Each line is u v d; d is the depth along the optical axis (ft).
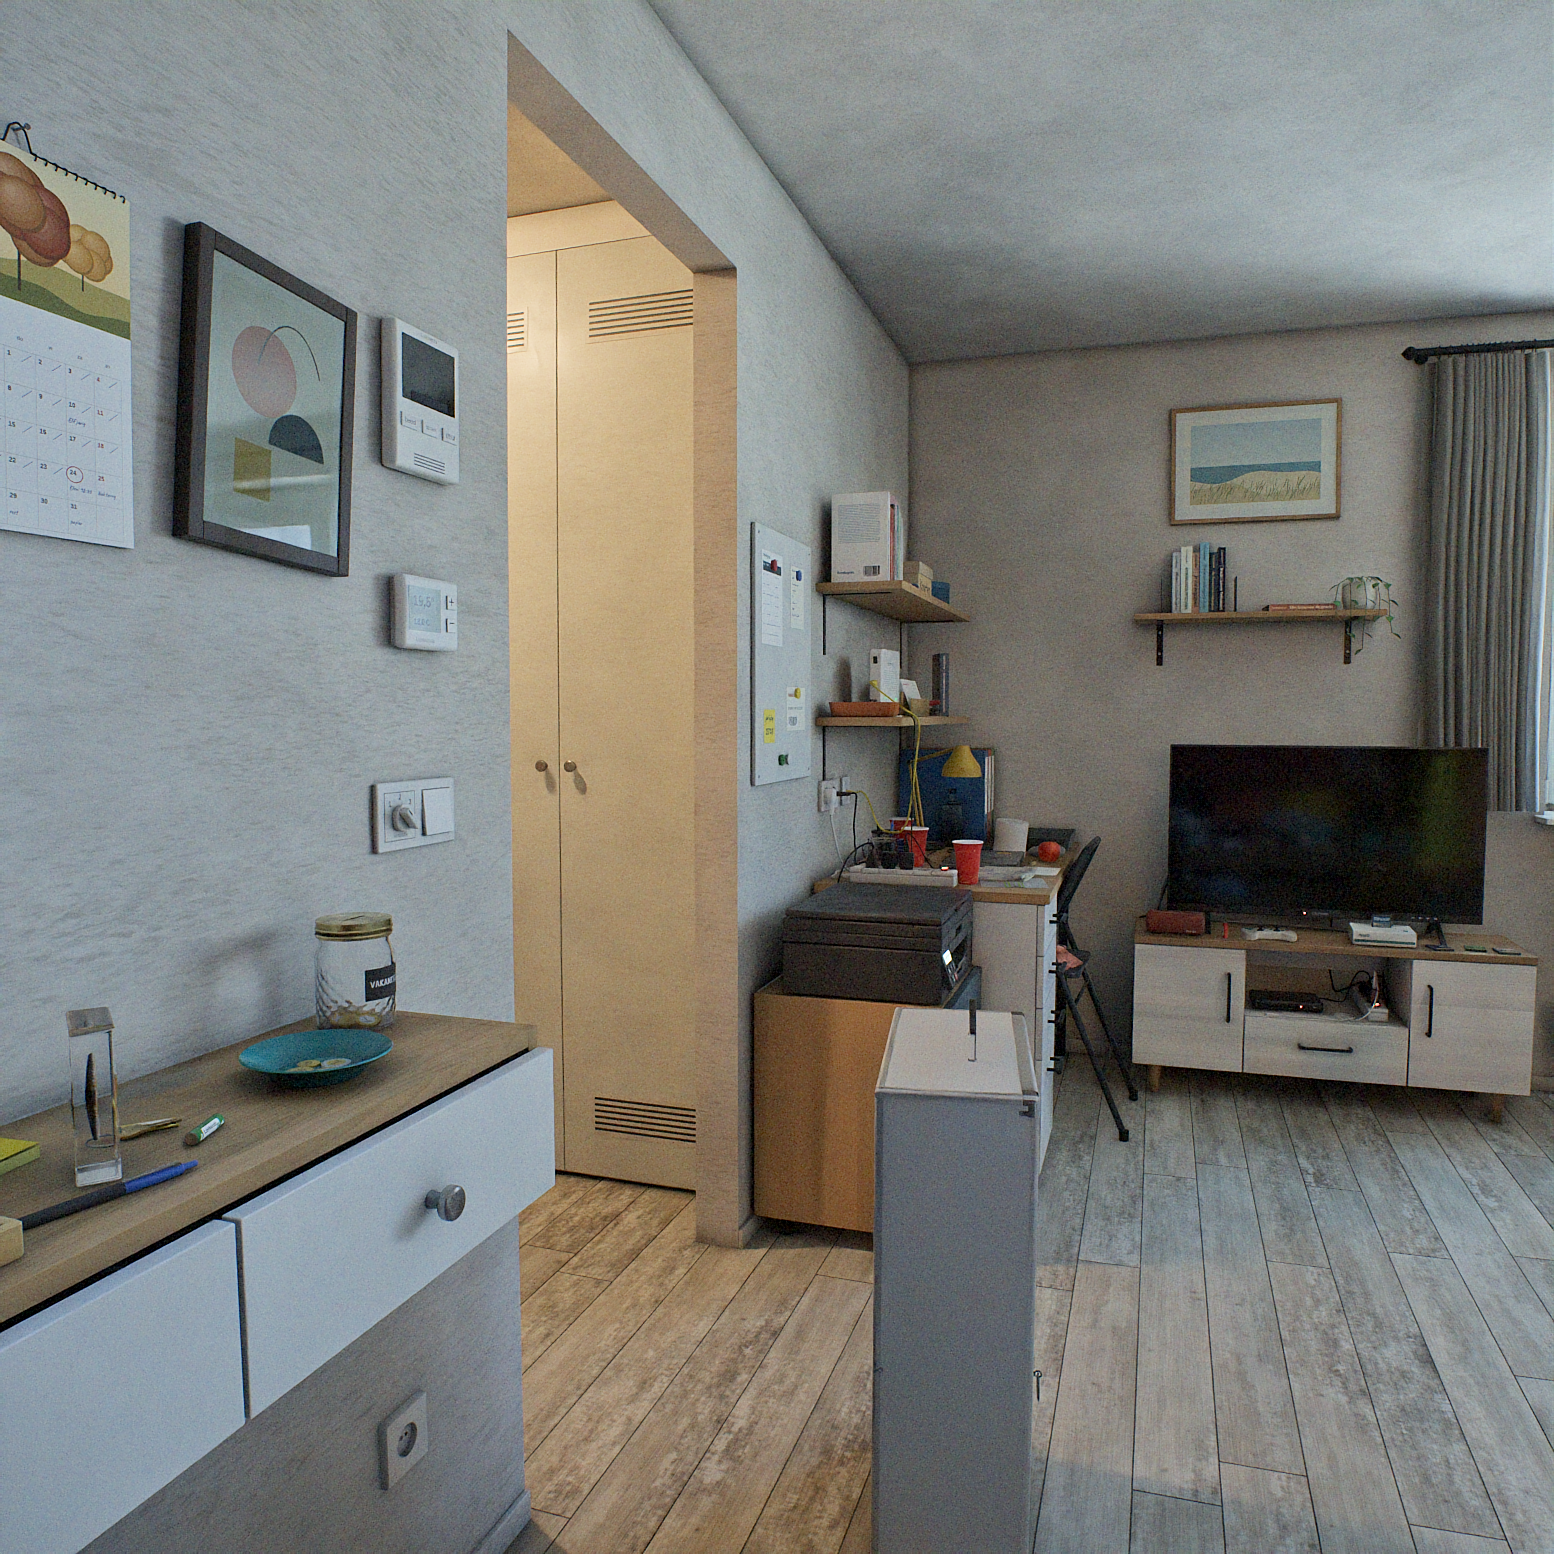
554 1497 5.492
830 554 10.105
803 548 9.203
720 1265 7.899
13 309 2.809
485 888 4.973
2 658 2.833
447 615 4.535
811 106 7.460
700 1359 6.724
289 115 3.729
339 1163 2.797
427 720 4.553
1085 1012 12.875
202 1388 2.367
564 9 5.442
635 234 8.799
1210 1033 11.162
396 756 4.369
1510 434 10.944
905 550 13.094
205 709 3.471
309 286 3.758
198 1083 3.180
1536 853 11.327
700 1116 8.186
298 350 3.731
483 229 4.842
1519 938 11.415
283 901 3.804
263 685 3.700
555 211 9.012
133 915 3.229
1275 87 7.141
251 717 3.653
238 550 3.535
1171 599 12.346
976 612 13.037
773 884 8.754
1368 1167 9.519
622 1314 7.235
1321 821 11.316
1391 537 11.610
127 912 3.210
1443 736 11.331
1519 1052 10.281
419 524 4.475
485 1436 5.016
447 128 4.573
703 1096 8.169
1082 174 8.395
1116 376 12.403
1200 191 8.641
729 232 7.612
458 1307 4.811
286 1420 3.827
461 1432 4.836
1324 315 11.328
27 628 2.897
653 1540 5.201
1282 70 6.943
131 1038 3.226
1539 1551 5.012
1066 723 12.778
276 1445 3.781
